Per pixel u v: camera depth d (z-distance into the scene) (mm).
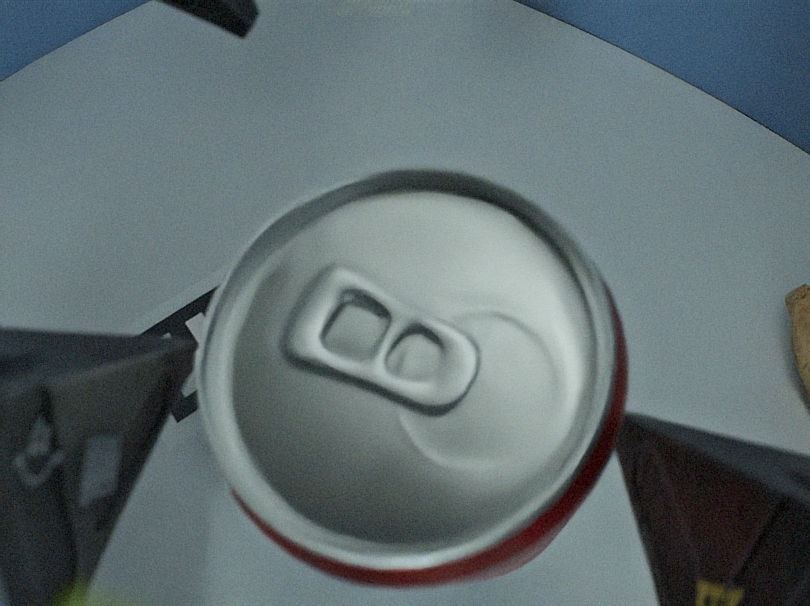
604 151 425
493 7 572
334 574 83
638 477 92
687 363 314
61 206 423
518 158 423
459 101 469
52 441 53
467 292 93
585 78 486
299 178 421
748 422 289
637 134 437
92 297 364
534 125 446
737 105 455
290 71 512
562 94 471
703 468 72
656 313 336
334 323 95
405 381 87
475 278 94
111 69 550
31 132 495
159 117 484
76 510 58
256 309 99
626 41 509
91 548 62
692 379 308
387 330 91
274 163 433
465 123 451
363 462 85
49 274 379
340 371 89
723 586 60
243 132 460
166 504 278
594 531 262
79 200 425
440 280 95
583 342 87
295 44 543
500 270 94
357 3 589
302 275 100
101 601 245
